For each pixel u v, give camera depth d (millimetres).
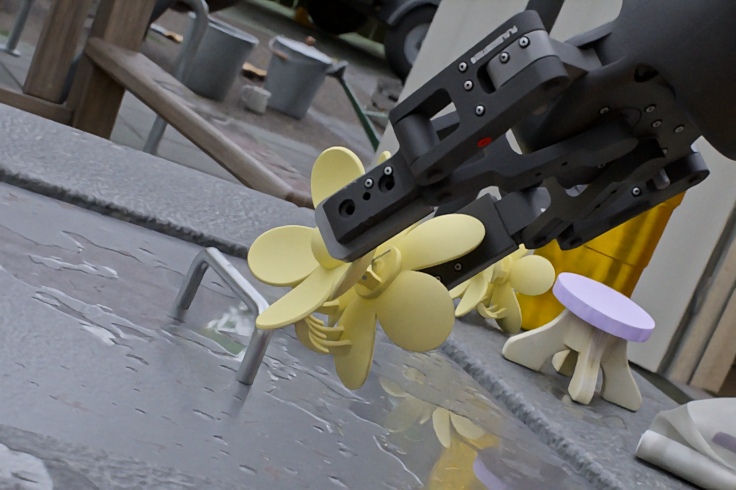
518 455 927
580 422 1024
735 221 5274
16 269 866
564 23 5301
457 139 554
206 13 4615
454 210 2307
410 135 565
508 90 545
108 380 759
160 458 692
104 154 1199
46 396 706
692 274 5211
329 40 12587
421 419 915
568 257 1207
